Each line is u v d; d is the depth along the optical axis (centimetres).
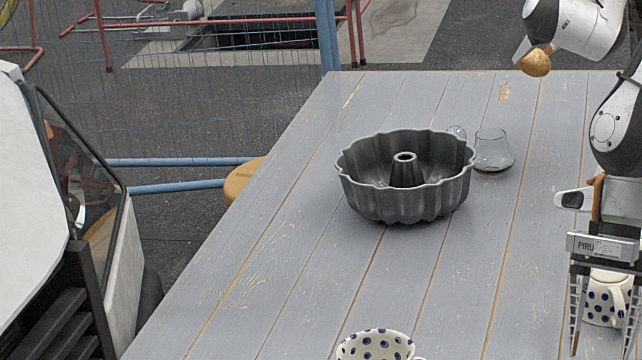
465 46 527.3
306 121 241.2
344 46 546.1
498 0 593.5
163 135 461.4
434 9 589.5
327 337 161.5
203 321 169.1
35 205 173.0
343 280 176.4
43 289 176.4
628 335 133.1
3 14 567.1
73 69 559.9
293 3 614.7
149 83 525.8
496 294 167.5
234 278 180.6
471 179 205.7
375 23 576.6
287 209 202.2
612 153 120.9
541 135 221.1
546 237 182.2
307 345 160.1
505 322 160.1
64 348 166.7
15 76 216.9
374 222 193.8
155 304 218.0
